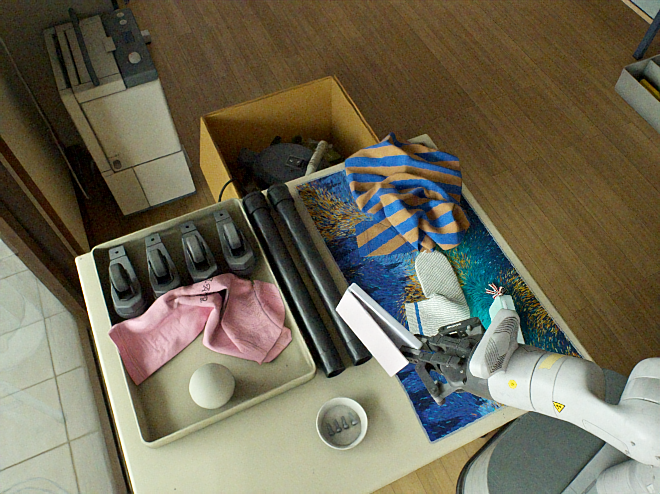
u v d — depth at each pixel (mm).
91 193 1897
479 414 899
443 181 1153
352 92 2181
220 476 844
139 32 1480
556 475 1148
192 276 971
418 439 878
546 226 1850
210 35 2358
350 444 863
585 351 961
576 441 1186
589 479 1135
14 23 1471
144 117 1504
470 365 595
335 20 2424
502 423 898
